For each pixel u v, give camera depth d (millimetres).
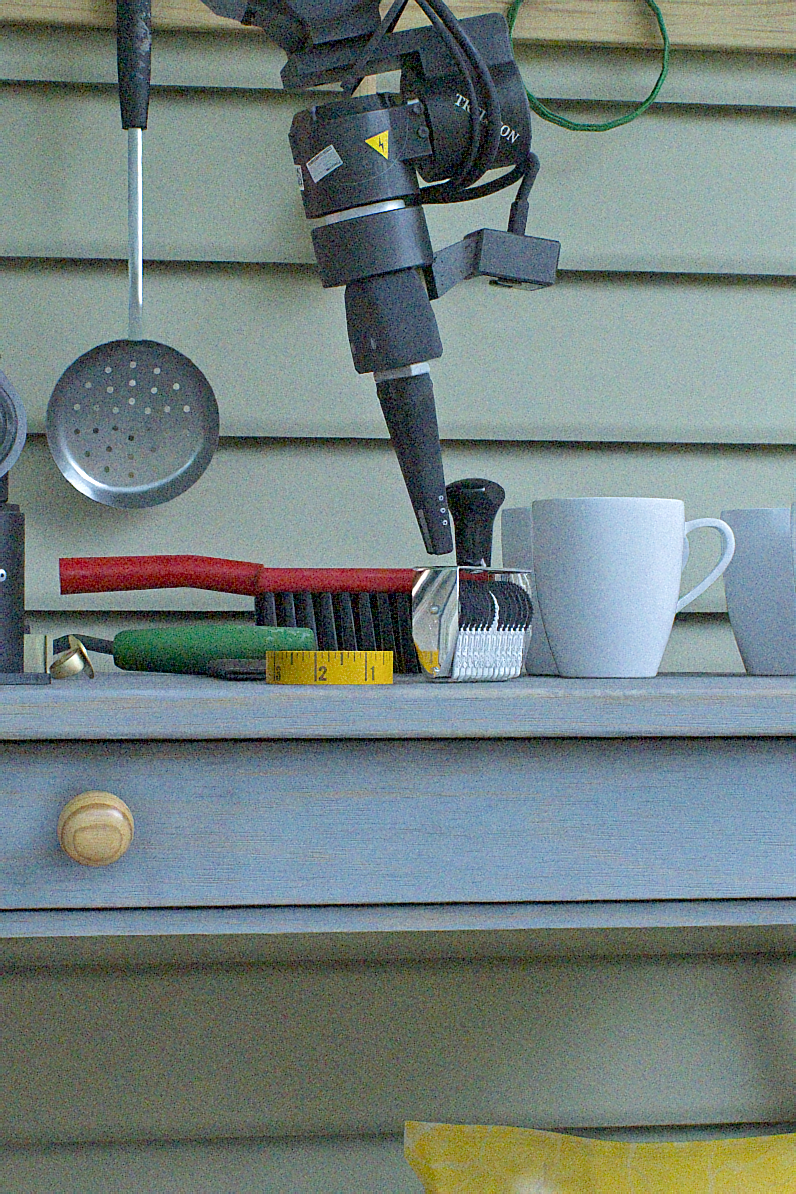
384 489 1774
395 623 1675
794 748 1243
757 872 1240
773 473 1819
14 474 1736
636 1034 1794
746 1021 1807
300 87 1349
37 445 1741
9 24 1725
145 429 1740
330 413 1761
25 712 1163
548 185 1792
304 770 1206
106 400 1708
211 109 1762
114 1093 1734
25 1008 1732
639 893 1230
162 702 1172
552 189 1792
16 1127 1721
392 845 1212
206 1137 1740
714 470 1813
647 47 1790
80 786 1190
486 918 1226
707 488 1810
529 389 1785
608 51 1797
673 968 1804
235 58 1755
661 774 1233
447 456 1784
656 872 1232
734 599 1605
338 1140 1767
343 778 1209
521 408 1782
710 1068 1799
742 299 1818
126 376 1705
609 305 1802
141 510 1746
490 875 1219
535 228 1786
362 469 1774
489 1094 1773
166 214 1747
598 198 1796
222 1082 1746
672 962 1805
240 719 1178
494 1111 1772
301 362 1763
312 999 1763
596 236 1792
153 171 1750
